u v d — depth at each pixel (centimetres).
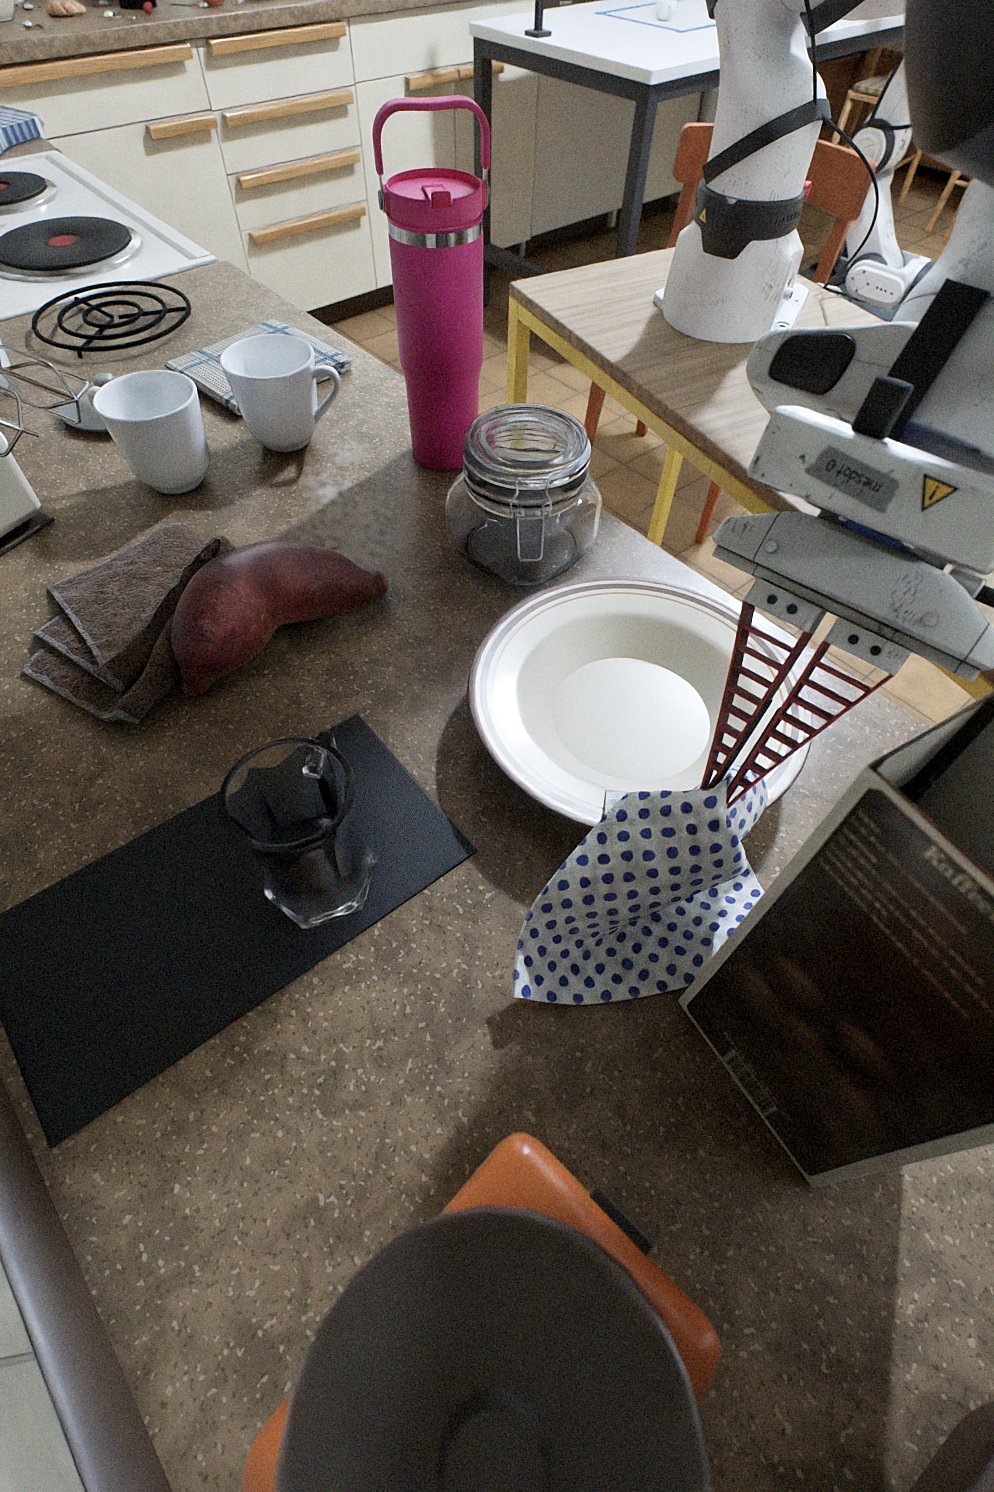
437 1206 33.6
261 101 212.6
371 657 54.2
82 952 40.3
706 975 34.8
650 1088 36.7
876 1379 30.2
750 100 71.5
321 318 273.3
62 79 182.5
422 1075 36.9
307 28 206.4
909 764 23.9
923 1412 29.6
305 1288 31.7
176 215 216.6
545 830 45.6
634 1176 34.4
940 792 26.3
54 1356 28.6
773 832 45.7
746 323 86.3
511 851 44.7
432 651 54.7
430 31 230.0
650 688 51.7
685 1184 34.2
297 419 66.7
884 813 20.5
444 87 243.4
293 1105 36.0
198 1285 31.7
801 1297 31.8
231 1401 29.5
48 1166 34.3
